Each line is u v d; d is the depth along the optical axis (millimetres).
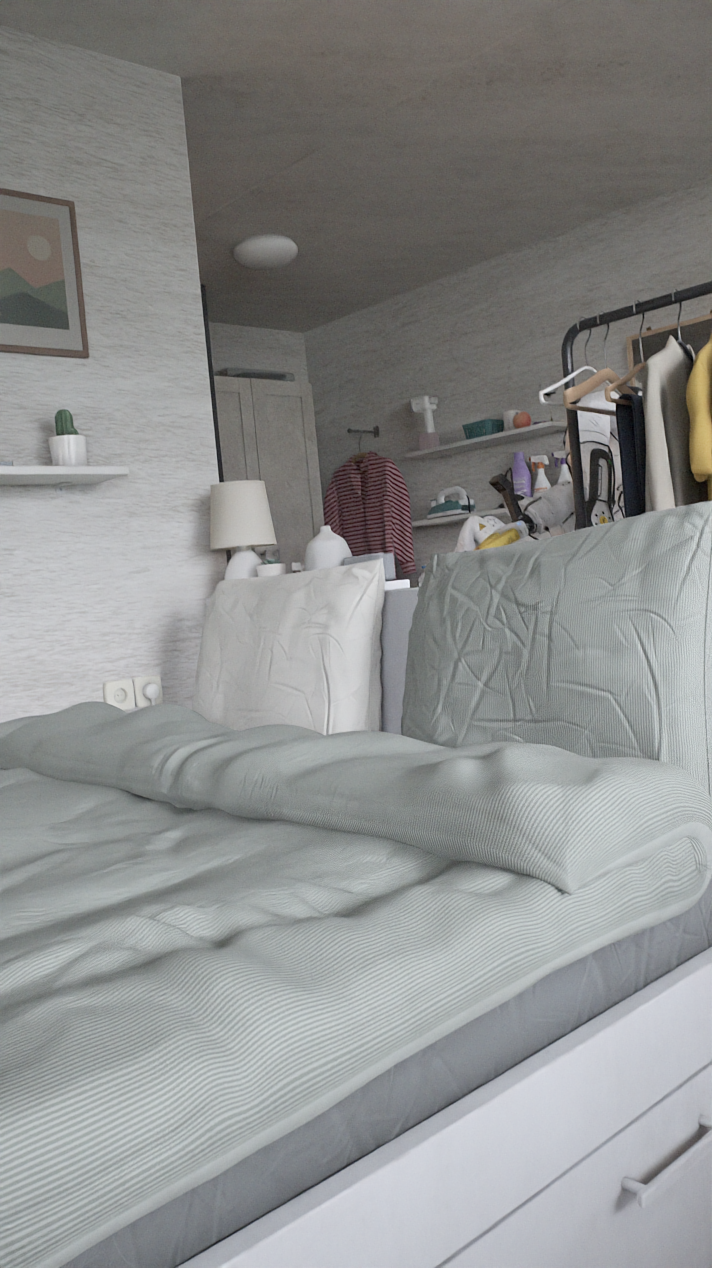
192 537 2793
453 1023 947
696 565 1535
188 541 2784
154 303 2729
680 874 1225
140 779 1747
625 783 1172
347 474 5411
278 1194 896
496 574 1780
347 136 3282
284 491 4912
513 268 4650
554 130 3374
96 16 2461
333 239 4264
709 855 1276
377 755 1517
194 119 3061
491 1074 1089
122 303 2664
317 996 865
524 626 1696
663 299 2071
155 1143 727
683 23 2744
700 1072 1312
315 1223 878
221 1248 836
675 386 1952
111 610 2623
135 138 2700
